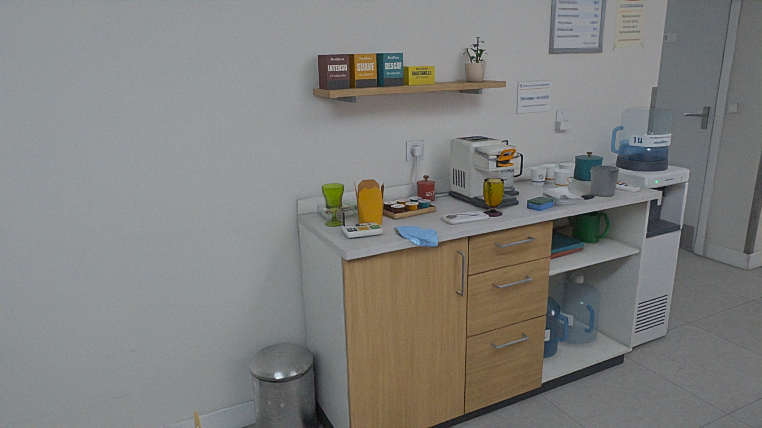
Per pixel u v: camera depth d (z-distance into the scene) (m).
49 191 1.786
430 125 2.371
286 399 2.059
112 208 1.883
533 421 2.301
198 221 2.026
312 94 2.101
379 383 1.978
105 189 1.859
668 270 2.789
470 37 2.352
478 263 2.048
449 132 2.423
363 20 2.120
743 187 3.734
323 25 2.055
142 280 1.988
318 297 2.090
